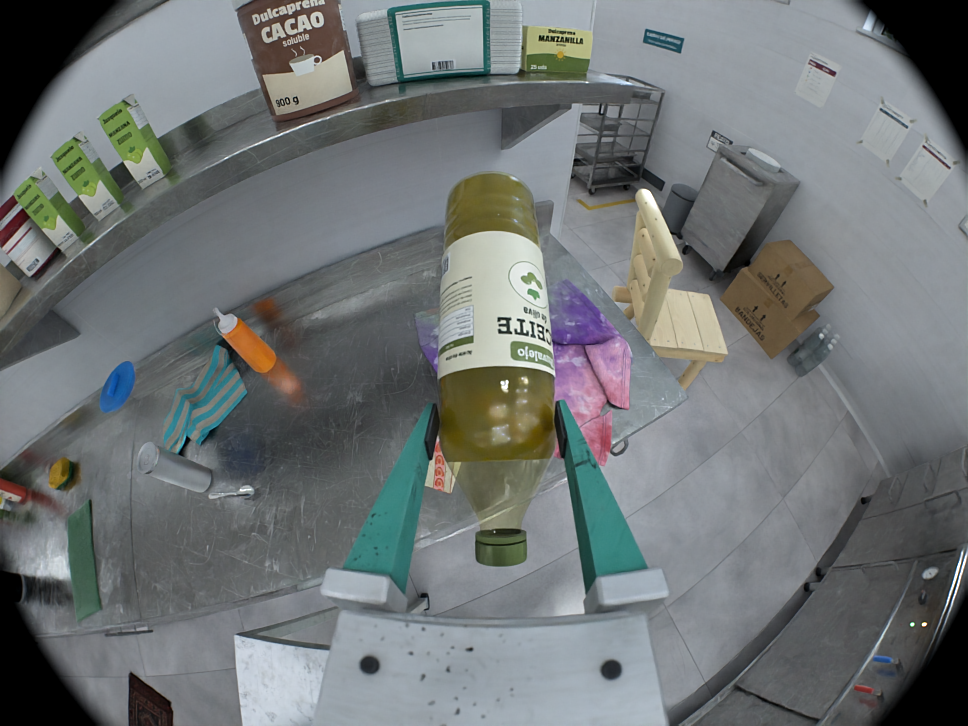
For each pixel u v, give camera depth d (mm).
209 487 499
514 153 634
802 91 955
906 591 416
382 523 123
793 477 1275
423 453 165
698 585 1076
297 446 552
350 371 634
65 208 185
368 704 60
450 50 295
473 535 1243
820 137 1024
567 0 361
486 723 57
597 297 729
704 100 1587
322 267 663
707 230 1777
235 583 412
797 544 1095
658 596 87
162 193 220
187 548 432
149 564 400
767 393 1538
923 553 448
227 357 635
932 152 468
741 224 1519
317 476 524
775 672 620
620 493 1314
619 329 681
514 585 1136
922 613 298
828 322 1475
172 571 403
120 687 608
